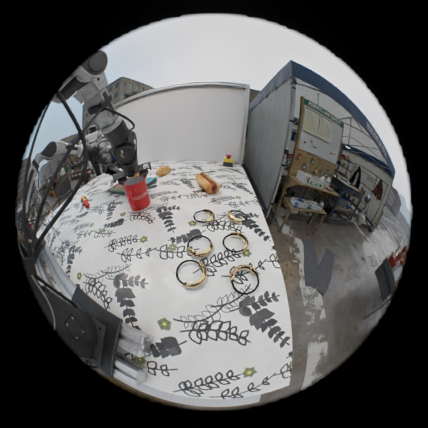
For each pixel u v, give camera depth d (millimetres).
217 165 824
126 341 66
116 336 62
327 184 1151
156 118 702
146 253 237
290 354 69
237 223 335
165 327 123
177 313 148
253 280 205
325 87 416
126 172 314
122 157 239
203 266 211
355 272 785
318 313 589
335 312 501
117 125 155
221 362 80
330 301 640
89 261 178
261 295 179
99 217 311
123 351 58
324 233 1526
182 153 881
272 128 1407
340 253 1142
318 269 1005
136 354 53
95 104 77
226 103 628
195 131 773
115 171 351
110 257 207
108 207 362
